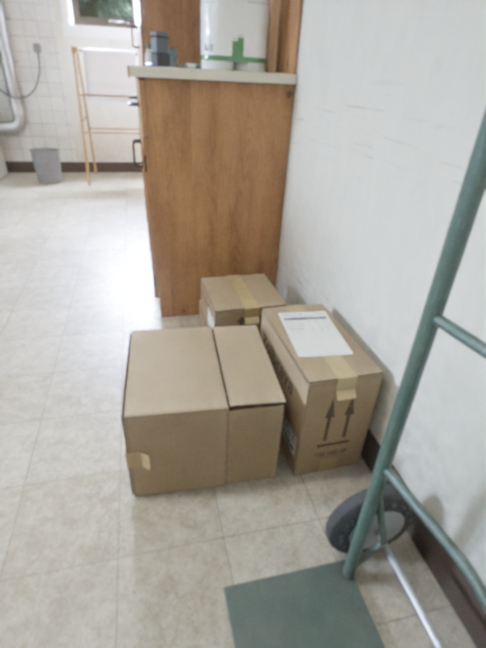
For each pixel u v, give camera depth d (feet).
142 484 3.196
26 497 3.215
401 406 1.948
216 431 3.034
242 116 4.574
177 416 2.888
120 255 7.508
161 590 2.680
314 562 2.879
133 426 2.866
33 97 12.065
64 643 2.410
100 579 2.722
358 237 3.477
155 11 6.246
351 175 3.508
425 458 2.836
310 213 4.424
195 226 5.106
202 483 3.314
